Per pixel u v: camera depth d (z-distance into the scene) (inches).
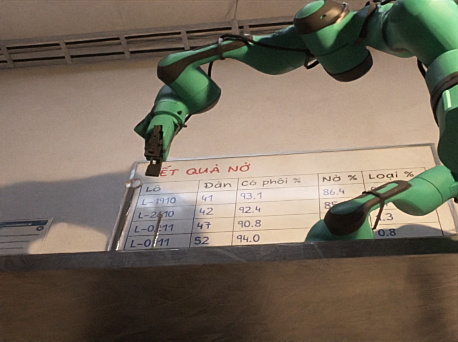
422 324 45.67
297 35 56.76
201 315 45.89
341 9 51.95
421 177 64.66
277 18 118.66
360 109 103.97
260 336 47.74
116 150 102.56
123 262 41.32
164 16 130.22
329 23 51.74
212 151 99.26
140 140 104.10
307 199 86.62
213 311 45.44
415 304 43.82
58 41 135.63
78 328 47.88
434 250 39.04
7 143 108.06
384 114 102.01
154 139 56.94
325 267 41.09
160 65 60.85
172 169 95.69
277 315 45.51
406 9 40.96
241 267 41.43
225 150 99.08
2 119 114.79
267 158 95.16
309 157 94.16
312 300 43.94
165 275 42.41
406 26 41.42
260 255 40.40
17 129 111.38
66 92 120.18
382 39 47.70
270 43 57.84
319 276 41.84
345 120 101.91
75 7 129.46
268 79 115.33
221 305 44.83
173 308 45.35
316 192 87.58
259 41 58.33
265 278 42.23
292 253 40.22
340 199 85.84
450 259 39.98
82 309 45.90
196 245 81.89
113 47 133.66
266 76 116.30
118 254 41.97
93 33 122.82
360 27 50.99
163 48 130.54
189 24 121.04
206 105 62.93
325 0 52.50
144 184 93.51
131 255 41.76
